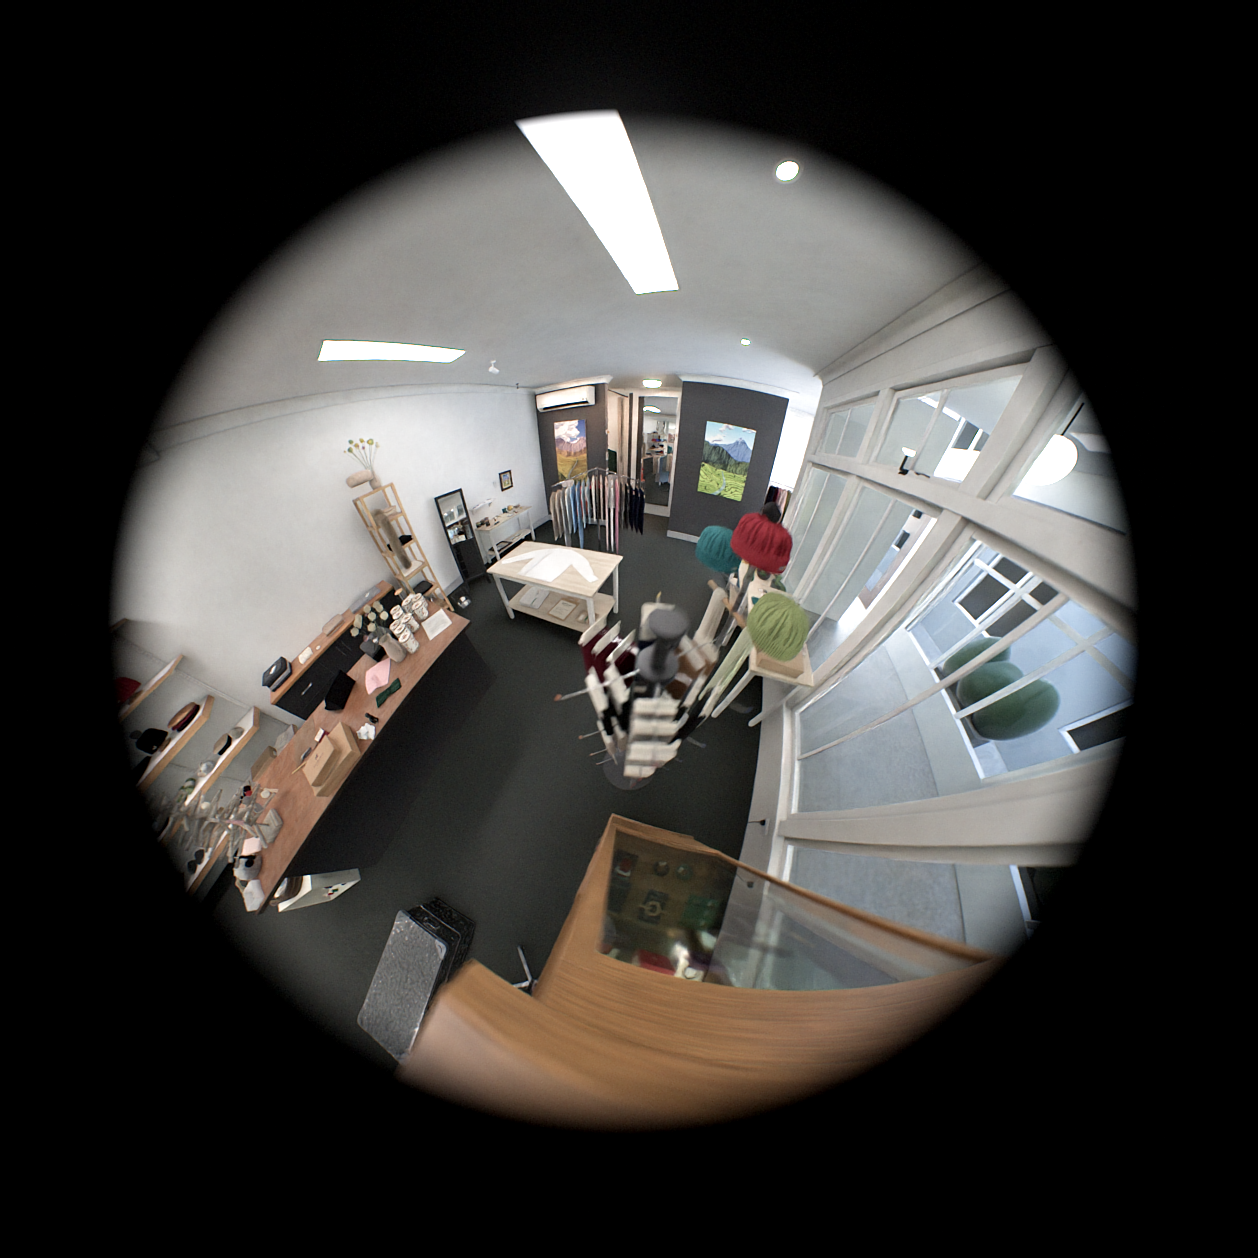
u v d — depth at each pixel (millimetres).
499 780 1398
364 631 1530
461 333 701
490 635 2469
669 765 1575
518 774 1459
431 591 2315
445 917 521
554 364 1724
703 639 516
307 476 741
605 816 1286
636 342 1259
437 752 1381
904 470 516
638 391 3186
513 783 1400
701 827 1202
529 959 482
